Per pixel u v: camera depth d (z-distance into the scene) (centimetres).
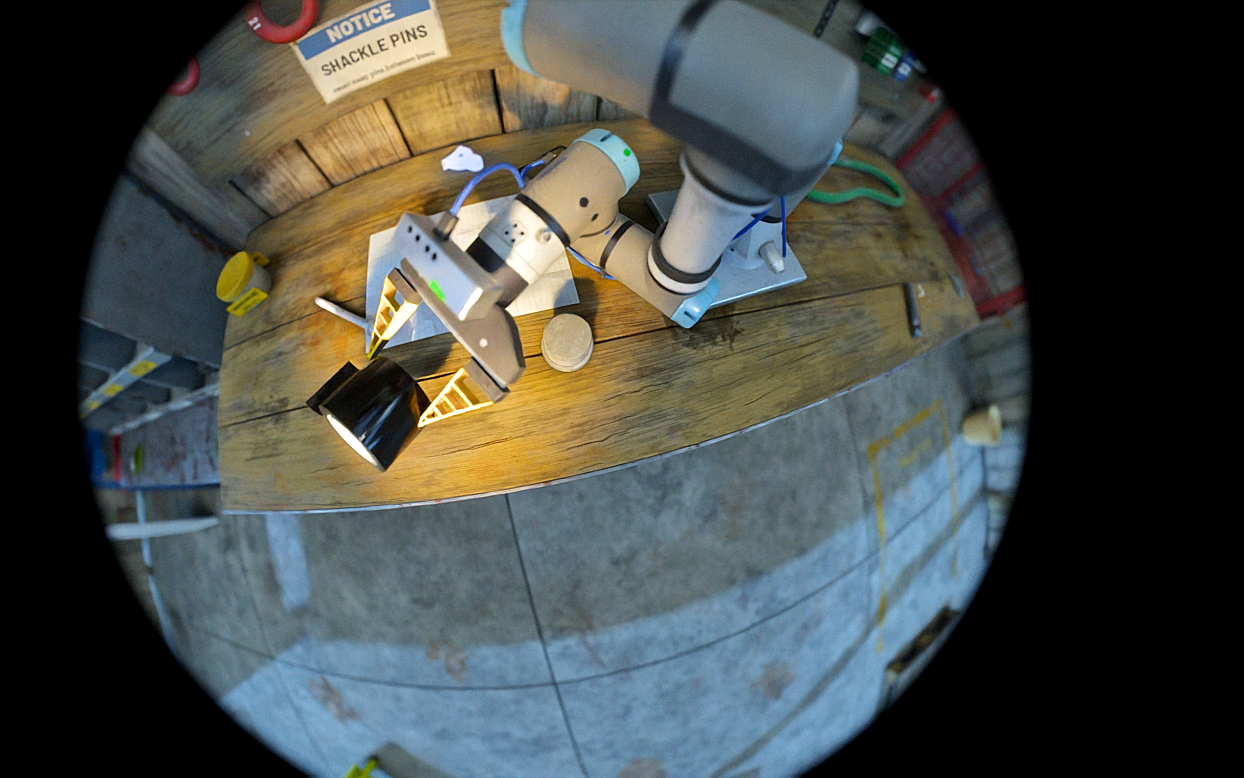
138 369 29.9
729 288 36.5
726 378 35.5
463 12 24.3
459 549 111.6
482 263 22.1
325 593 104.5
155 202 25.6
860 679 74.7
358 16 20.0
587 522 113.4
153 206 25.4
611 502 115.1
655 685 91.5
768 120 7.9
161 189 26.1
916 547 93.9
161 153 20.8
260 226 46.7
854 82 5.4
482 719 87.9
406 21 23.2
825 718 70.0
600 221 25.0
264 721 72.0
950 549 87.7
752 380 35.3
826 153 8.1
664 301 28.4
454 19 25.0
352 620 101.4
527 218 21.3
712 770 69.4
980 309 39.2
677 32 7.4
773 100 7.2
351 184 47.0
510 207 21.8
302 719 78.2
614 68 10.0
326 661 93.5
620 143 20.1
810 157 8.1
